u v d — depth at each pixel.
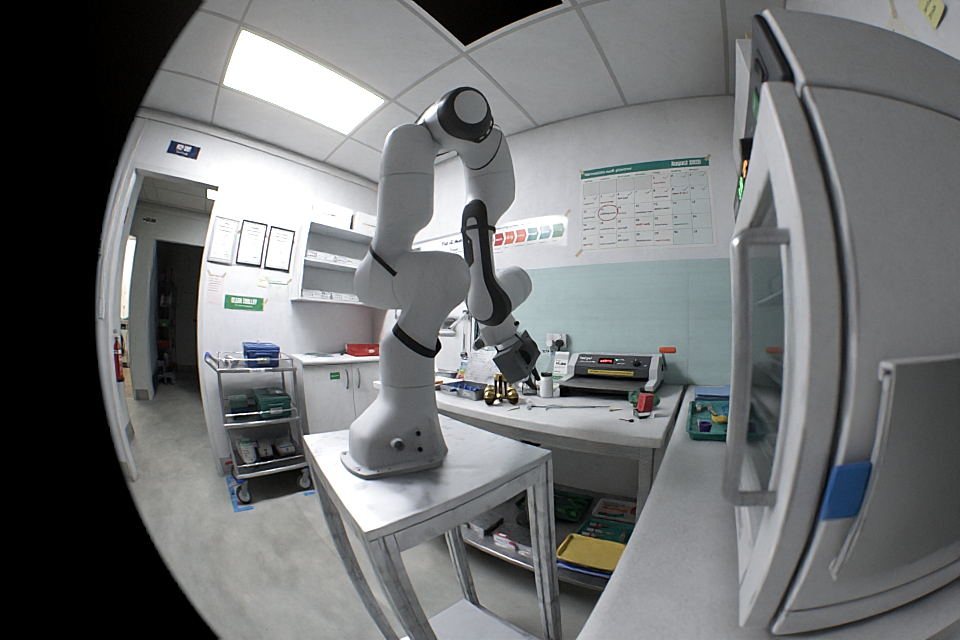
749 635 0.132
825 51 0.129
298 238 1.573
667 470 0.516
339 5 0.487
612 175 1.590
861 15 0.283
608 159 1.605
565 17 0.914
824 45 0.129
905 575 0.078
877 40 0.105
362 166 1.933
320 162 1.667
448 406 0.950
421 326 0.472
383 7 0.622
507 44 1.053
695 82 1.307
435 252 0.486
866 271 0.127
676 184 1.462
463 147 0.517
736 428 0.172
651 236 1.497
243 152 0.944
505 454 0.539
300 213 1.583
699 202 1.417
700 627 0.157
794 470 0.140
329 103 1.090
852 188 0.130
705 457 0.561
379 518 0.261
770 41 0.151
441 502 0.337
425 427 0.462
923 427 0.092
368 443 0.374
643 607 0.194
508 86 1.370
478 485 0.405
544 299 1.684
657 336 1.455
